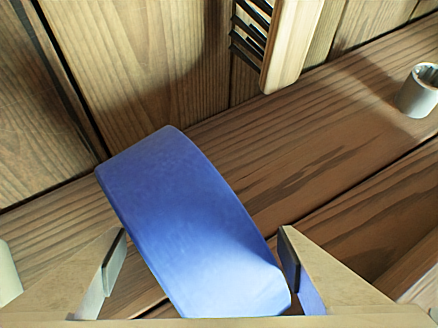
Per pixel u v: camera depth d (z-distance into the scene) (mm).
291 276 134
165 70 312
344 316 79
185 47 304
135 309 289
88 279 114
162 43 288
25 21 217
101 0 233
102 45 259
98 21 243
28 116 271
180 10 273
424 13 496
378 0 409
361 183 353
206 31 303
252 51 277
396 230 327
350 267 309
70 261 125
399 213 336
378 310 98
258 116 395
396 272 238
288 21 216
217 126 387
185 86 342
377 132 386
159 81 318
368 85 422
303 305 125
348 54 449
